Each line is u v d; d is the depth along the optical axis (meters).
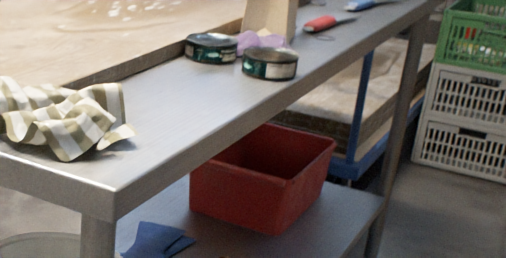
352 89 2.979
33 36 1.266
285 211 2.007
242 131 1.059
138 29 1.346
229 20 1.448
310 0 1.797
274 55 1.216
